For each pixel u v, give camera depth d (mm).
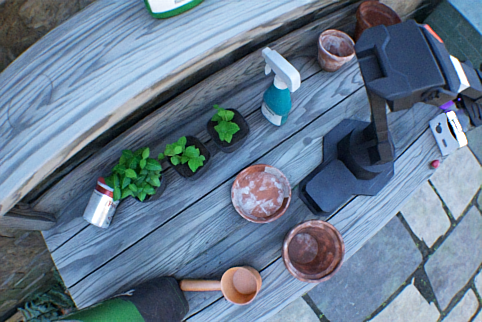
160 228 596
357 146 538
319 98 678
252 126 659
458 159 1492
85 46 247
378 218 590
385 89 231
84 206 612
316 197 554
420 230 1378
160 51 239
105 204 549
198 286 526
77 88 232
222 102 679
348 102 675
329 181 563
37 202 525
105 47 244
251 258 575
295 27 685
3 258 656
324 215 587
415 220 1396
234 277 562
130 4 262
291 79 458
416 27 221
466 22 882
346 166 594
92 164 557
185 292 555
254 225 595
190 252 580
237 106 675
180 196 616
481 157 1492
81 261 574
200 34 244
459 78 227
